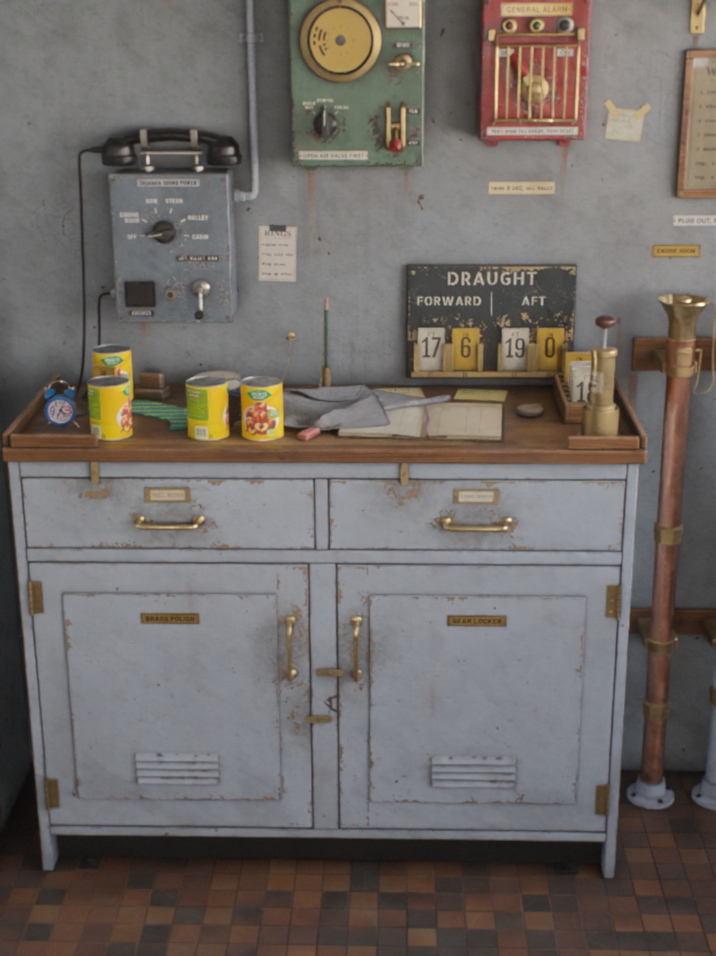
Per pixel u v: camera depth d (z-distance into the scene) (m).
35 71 2.837
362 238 2.920
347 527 2.673
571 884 2.882
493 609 2.712
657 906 2.813
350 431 2.672
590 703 2.773
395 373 3.009
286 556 2.696
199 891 2.868
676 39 2.777
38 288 2.976
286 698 2.791
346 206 2.901
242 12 2.788
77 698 2.802
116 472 2.653
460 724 2.792
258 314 2.978
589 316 2.956
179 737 2.822
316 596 2.720
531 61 2.672
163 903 2.832
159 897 2.851
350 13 2.673
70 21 2.804
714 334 2.960
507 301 2.936
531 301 2.934
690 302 2.812
